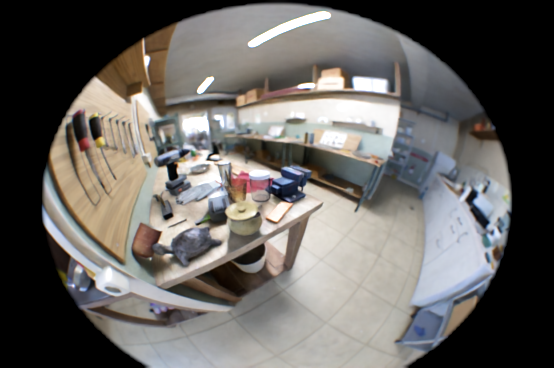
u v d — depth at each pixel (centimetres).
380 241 126.5
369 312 59.5
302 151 272.0
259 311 71.2
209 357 24.8
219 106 429.8
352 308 67.1
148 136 73.4
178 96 233.7
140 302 49.3
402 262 95.7
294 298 81.6
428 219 127.5
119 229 17.0
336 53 72.1
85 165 7.1
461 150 86.2
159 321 34.6
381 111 117.5
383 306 60.3
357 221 158.7
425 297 36.9
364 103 127.9
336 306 71.5
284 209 46.3
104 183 14.7
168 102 227.2
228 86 257.4
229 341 43.9
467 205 49.9
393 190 241.1
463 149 77.0
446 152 145.5
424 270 67.3
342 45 46.5
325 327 55.9
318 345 41.5
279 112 256.5
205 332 47.1
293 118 227.1
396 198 211.2
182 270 25.4
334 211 177.4
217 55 79.5
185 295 30.0
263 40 54.3
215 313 64.9
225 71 150.1
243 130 399.4
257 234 38.1
